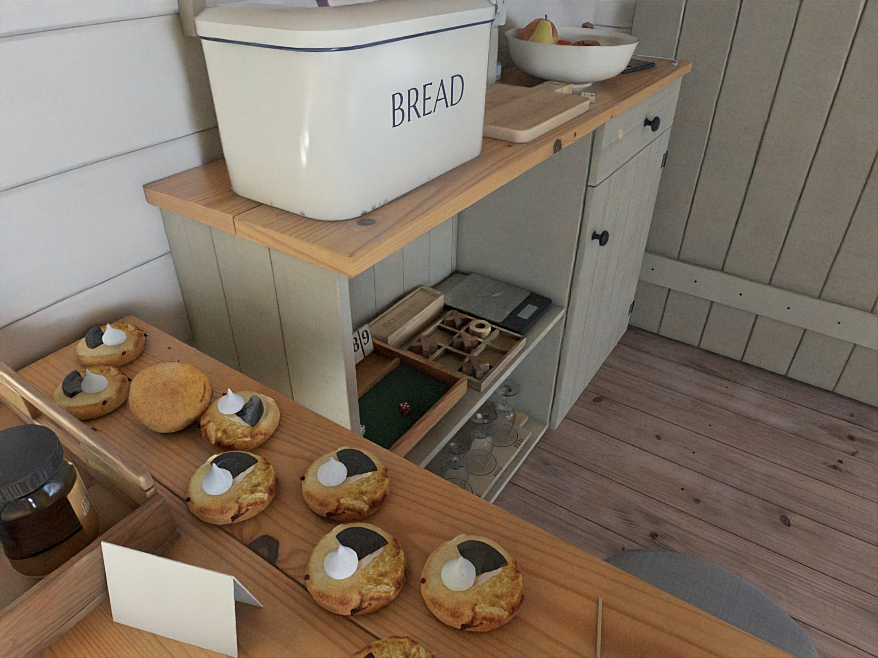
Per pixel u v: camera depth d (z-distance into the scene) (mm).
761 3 1445
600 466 1547
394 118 632
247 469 515
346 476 509
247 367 810
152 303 790
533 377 1494
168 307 813
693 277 1860
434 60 657
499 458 1410
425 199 689
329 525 491
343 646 407
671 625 422
